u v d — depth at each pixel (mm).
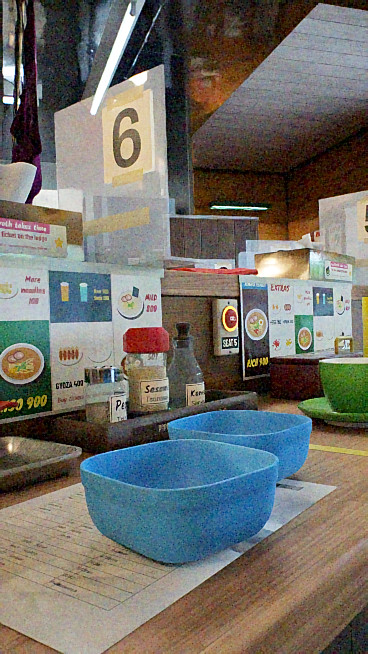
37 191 2149
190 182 4352
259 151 4785
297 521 340
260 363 927
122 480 346
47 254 648
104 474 337
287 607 244
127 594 254
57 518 359
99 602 247
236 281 881
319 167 4944
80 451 468
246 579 266
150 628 226
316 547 300
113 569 280
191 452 369
